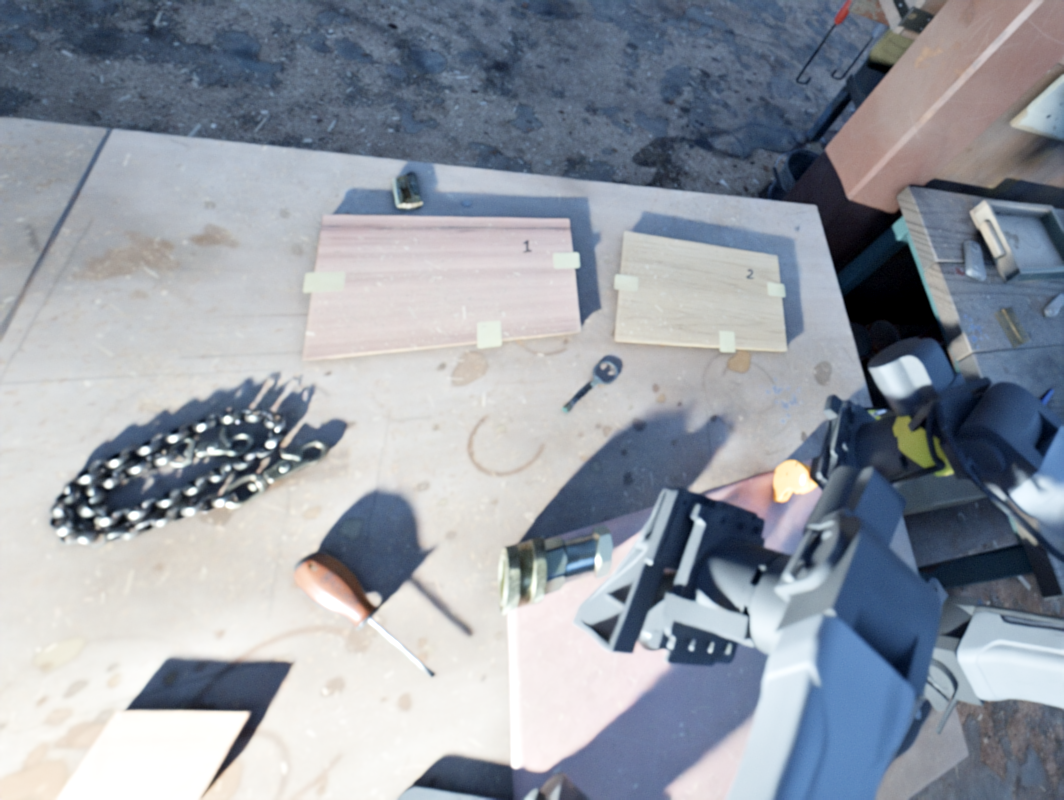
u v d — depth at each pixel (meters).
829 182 1.228
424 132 1.550
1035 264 1.258
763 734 0.266
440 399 0.588
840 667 0.273
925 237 1.116
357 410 0.547
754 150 2.238
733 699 0.580
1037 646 0.536
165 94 1.274
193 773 0.385
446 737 0.463
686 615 0.379
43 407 0.446
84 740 0.378
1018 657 0.540
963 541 1.533
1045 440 0.498
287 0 1.550
